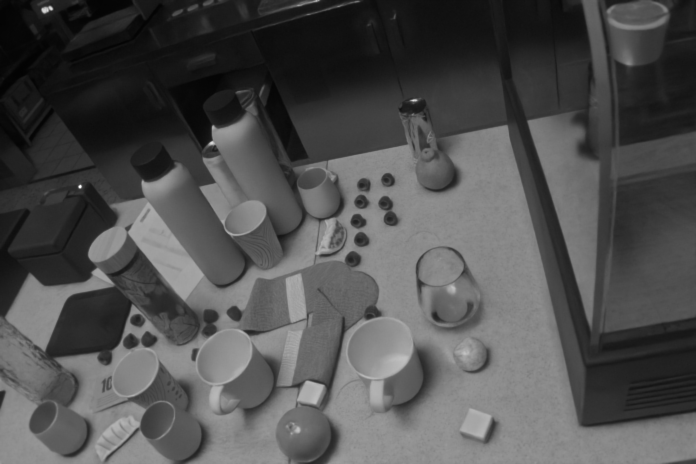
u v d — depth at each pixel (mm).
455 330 731
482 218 866
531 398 622
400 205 950
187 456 690
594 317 434
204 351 730
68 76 2276
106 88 2279
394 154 1060
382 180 993
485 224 854
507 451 584
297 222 977
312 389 704
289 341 803
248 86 2651
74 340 949
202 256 877
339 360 755
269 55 2114
